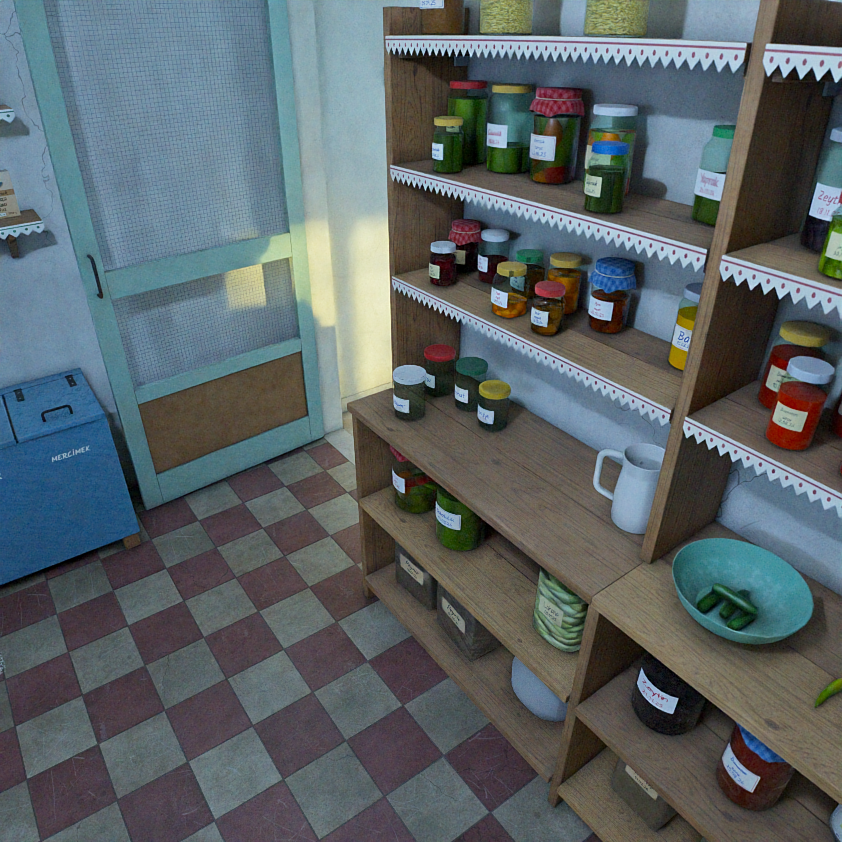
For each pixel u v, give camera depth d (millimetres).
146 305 2556
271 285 2846
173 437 2649
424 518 1964
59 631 2155
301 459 3035
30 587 2328
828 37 898
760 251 983
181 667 2039
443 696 1952
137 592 2314
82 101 2125
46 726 1848
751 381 1230
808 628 1162
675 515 1281
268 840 1587
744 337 1132
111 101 2177
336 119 2693
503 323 1470
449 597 1910
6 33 1917
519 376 1839
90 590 2320
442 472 1591
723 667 1094
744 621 1151
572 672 1487
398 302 1807
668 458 1188
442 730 1854
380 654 2088
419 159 1648
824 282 864
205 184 2491
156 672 2021
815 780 931
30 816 1619
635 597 1236
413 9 1463
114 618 2208
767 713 1015
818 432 1073
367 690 1971
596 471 1428
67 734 1828
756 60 844
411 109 1573
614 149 1108
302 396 3003
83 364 2504
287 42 2284
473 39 1237
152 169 2353
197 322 2715
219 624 2192
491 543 1868
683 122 1205
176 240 2518
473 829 1612
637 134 1294
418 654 2087
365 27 2592
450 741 1824
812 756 948
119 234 2382
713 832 1168
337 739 1830
